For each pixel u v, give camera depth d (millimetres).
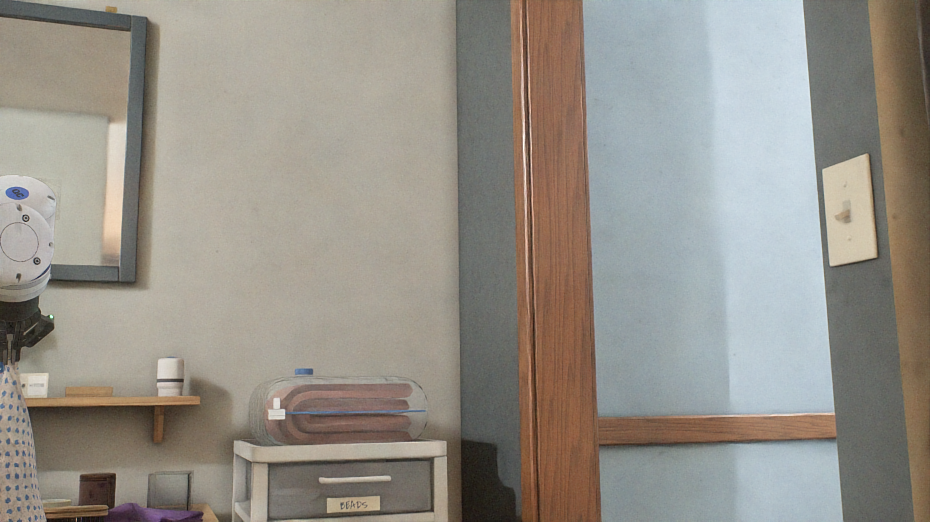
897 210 953
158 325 2009
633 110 2071
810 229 2185
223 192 2102
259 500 1625
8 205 1095
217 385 2030
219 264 2073
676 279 2039
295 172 2166
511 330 1918
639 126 2070
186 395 2005
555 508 1751
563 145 1882
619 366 1957
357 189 2210
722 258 2088
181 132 2092
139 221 2030
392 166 2249
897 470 920
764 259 2127
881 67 977
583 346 1825
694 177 2098
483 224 2108
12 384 1455
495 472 1972
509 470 1897
